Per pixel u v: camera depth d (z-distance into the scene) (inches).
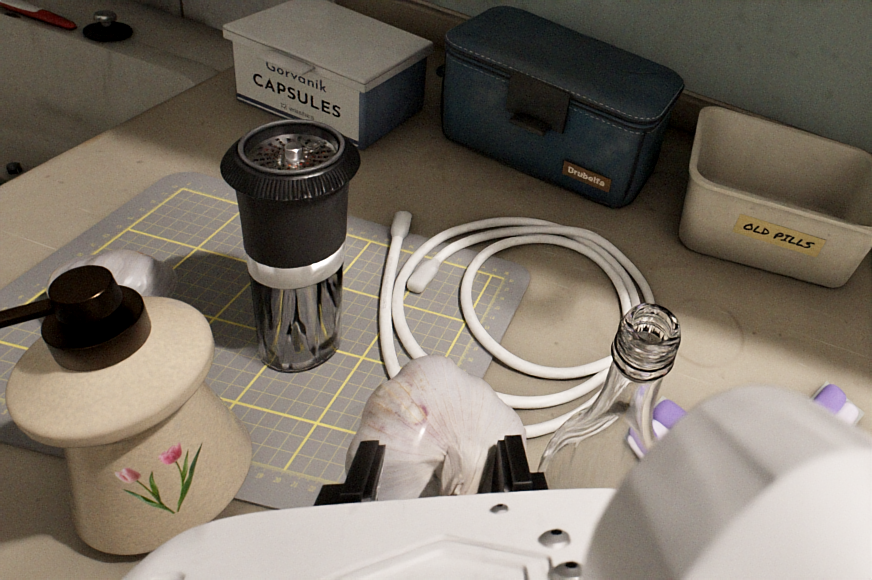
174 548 4.53
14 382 10.66
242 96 24.52
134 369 10.95
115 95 30.45
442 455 8.08
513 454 7.75
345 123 24.00
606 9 30.39
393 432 8.12
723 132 28.13
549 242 23.27
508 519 5.25
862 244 24.27
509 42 25.12
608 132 24.20
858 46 29.59
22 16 29.75
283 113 24.45
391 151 24.93
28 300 16.46
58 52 29.89
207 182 21.07
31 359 10.84
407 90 25.90
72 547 12.98
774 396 2.03
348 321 18.55
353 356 17.75
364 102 23.50
